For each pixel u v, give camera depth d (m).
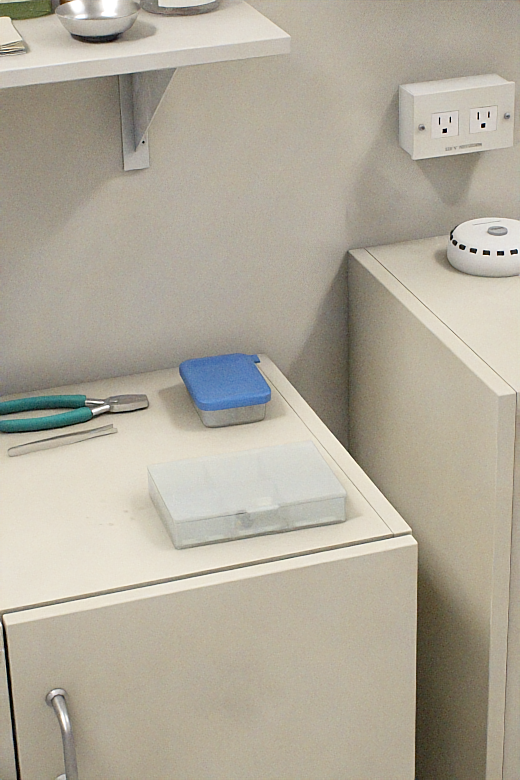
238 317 2.228
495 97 2.168
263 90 2.125
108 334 2.184
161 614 1.812
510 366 1.953
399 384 2.148
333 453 2.032
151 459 2.030
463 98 2.156
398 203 2.236
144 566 1.839
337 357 2.292
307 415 2.112
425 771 2.271
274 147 2.157
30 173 2.077
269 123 2.144
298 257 2.222
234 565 1.840
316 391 2.301
